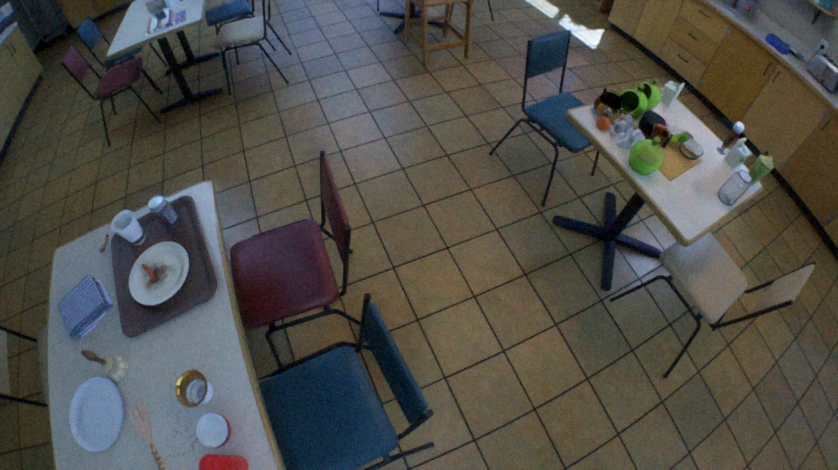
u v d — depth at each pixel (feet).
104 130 8.635
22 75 9.393
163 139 8.235
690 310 4.421
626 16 10.362
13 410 4.579
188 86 8.620
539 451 4.743
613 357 5.437
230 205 7.069
